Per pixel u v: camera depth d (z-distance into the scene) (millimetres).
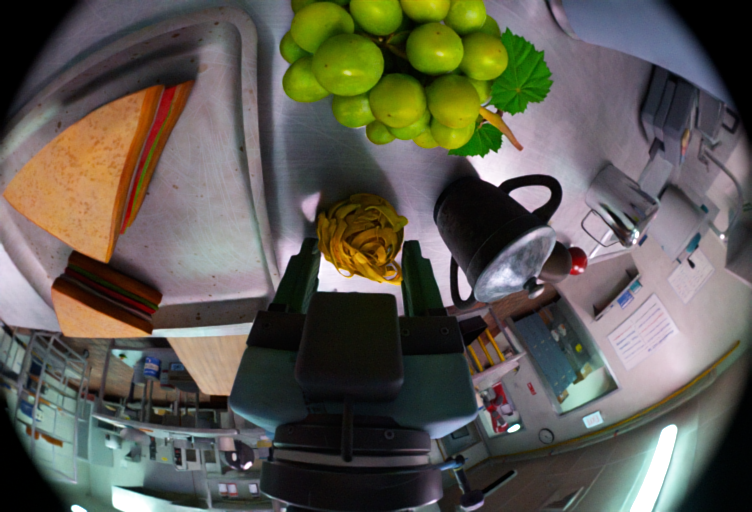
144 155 71
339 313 75
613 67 101
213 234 148
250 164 103
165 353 1276
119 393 2279
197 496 2006
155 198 110
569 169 206
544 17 76
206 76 76
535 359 3174
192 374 426
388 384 58
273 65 87
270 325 94
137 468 1755
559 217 274
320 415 64
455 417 66
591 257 492
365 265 165
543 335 3632
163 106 60
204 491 2159
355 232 156
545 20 78
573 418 2117
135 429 833
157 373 1226
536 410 2840
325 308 76
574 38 78
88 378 1322
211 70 75
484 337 4267
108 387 2022
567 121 154
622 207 193
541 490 1408
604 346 1907
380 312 76
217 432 993
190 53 62
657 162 419
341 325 71
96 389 2007
